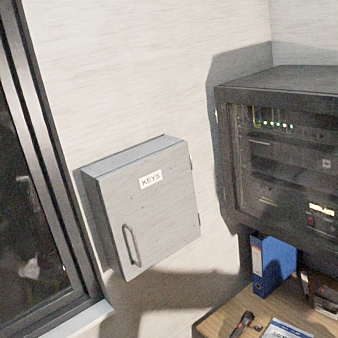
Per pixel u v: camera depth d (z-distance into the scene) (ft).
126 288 3.628
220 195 4.203
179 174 3.216
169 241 3.337
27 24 2.461
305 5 3.601
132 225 3.017
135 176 2.917
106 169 2.864
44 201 3.141
